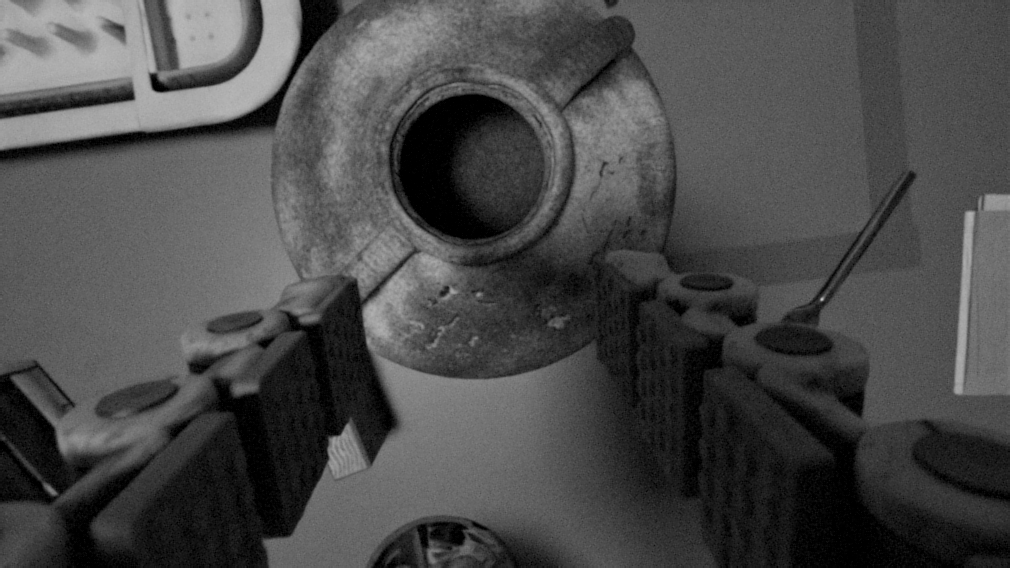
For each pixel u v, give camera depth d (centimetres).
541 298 29.2
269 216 40.6
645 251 31.4
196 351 7.9
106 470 5.2
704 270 42.0
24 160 39.7
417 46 27.6
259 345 8.1
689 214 41.7
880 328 42.9
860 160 41.9
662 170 31.1
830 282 42.5
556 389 42.3
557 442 42.6
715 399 5.9
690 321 7.4
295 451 7.5
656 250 32.1
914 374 43.3
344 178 27.7
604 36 26.0
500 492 42.7
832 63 41.3
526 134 40.0
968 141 42.1
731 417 5.5
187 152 40.0
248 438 6.8
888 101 41.6
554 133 24.6
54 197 39.9
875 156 41.9
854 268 42.5
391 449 42.2
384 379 41.8
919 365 43.2
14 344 40.6
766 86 41.2
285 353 7.5
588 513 43.1
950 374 43.4
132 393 6.3
